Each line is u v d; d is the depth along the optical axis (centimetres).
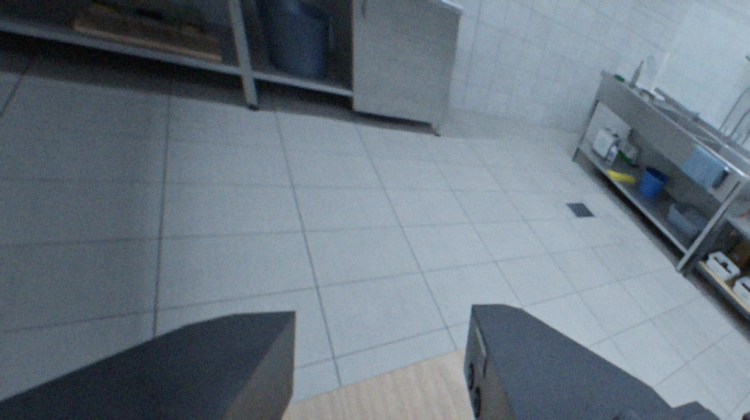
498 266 166.5
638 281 213.9
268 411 6.7
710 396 166.0
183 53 145.8
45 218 96.7
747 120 260.3
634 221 279.2
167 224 110.6
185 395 5.1
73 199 103.6
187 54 146.6
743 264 255.2
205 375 5.5
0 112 113.0
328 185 155.3
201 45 156.1
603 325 169.1
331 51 213.3
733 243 274.1
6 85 120.9
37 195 100.0
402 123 226.9
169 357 5.8
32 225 94.1
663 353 173.9
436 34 192.8
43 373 75.2
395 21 177.9
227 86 174.6
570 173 293.2
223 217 121.0
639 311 191.1
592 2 294.4
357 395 31.8
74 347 80.3
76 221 99.6
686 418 6.2
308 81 175.9
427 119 221.7
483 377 8.4
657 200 288.6
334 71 196.4
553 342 9.2
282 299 109.5
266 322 7.3
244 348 6.4
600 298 183.9
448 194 191.5
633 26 324.8
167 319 92.2
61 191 103.7
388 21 176.2
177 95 154.4
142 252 101.4
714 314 226.2
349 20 172.5
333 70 196.8
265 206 132.2
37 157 107.8
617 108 264.8
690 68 288.2
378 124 212.6
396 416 32.0
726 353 199.1
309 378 96.9
